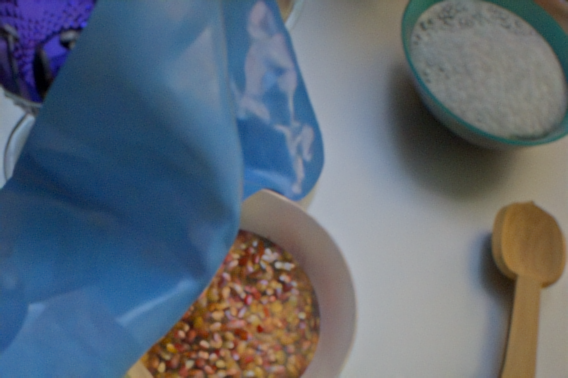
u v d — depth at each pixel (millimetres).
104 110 295
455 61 412
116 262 339
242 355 378
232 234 319
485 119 407
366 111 450
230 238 320
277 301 386
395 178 437
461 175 437
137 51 274
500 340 409
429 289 417
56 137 316
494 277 419
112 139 307
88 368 326
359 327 413
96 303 328
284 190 414
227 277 388
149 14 268
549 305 414
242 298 384
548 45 424
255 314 382
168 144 298
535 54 412
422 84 403
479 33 417
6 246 351
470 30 420
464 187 435
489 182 436
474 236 426
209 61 288
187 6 274
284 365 378
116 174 326
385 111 450
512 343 388
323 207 432
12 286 338
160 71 280
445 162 440
